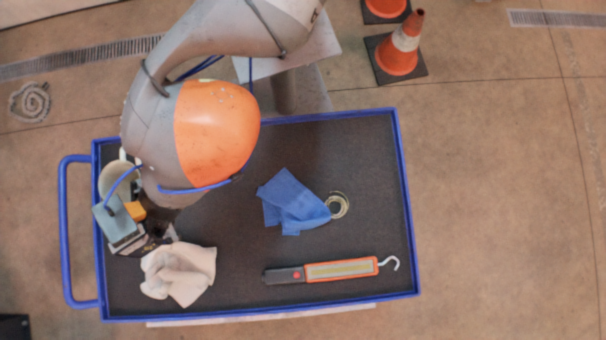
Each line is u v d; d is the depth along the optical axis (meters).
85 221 1.800
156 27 1.956
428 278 1.776
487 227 1.813
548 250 1.797
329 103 1.885
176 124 0.381
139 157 0.410
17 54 1.937
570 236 1.808
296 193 0.924
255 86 1.895
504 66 1.941
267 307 0.908
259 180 0.952
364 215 0.941
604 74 1.949
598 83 1.939
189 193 0.459
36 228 1.791
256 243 0.929
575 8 2.013
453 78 1.926
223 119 0.388
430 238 1.804
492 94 1.916
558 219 1.821
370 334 1.736
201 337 1.726
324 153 0.963
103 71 1.918
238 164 0.424
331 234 0.934
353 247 0.929
